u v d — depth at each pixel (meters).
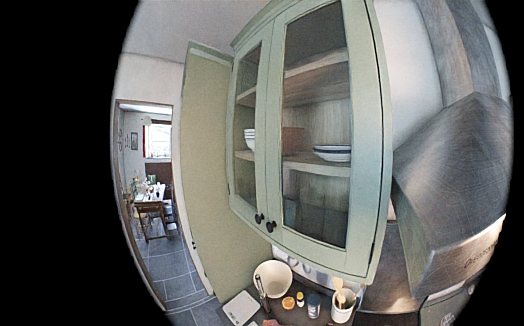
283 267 0.663
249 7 0.505
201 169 0.409
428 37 0.323
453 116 0.166
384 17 0.436
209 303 0.500
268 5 0.359
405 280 0.296
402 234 0.110
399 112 0.427
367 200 0.215
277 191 0.331
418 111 0.382
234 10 0.486
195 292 0.486
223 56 0.478
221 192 0.498
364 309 0.360
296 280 0.646
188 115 0.352
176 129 0.704
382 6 0.434
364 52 0.221
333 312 0.364
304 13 0.306
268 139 0.352
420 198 0.098
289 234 0.310
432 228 0.054
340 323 0.327
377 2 0.445
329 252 0.249
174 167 0.665
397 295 0.292
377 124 0.211
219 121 0.506
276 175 0.333
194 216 0.339
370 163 0.216
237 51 0.515
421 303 0.185
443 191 0.070
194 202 0.353
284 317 0.365
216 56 0.447
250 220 0.412
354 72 0.233
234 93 0.494
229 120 0.504
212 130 0.471
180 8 0.239
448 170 0.082
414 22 0.354
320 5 0.278
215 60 0.450
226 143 0.517
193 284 0.569
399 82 0.424
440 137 0.166
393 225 0.374
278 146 0.332
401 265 0.329
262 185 0.366
